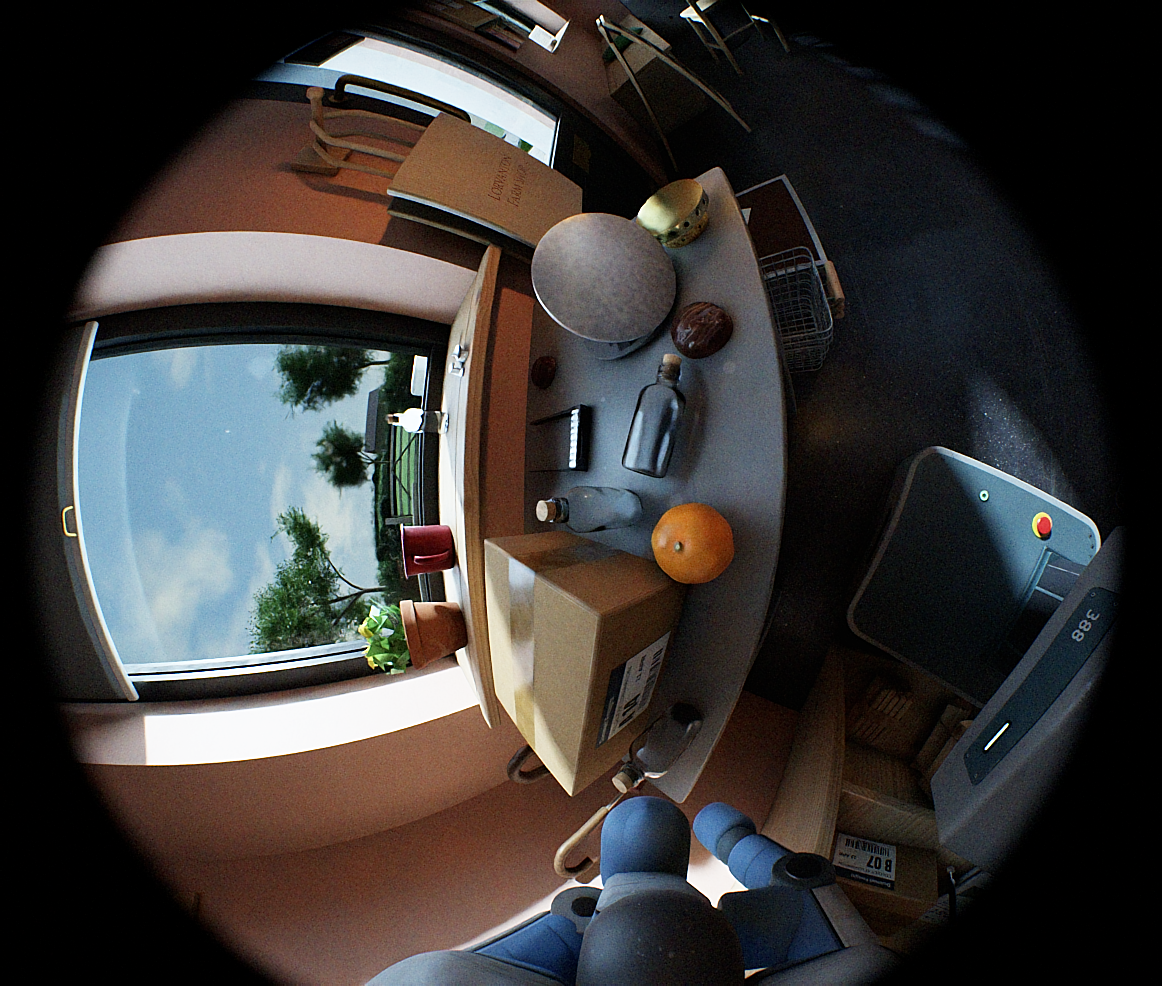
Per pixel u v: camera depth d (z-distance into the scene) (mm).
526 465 397
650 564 211
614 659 144
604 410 256
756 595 152
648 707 214
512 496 402
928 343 217
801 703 572
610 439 253
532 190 227
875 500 433
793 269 443
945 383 212
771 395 131
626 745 211
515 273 328
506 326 343
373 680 394
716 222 117
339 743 230
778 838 172
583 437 273
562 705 163
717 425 166
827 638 538
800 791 224
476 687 385
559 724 170
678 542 150
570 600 144
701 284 148
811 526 592
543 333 338
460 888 177
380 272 234
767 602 147
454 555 371
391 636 292
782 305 485
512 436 387
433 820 310
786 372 371
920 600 237
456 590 392
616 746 193
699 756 178
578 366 282
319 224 115
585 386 275
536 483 375
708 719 176
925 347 228
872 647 421
